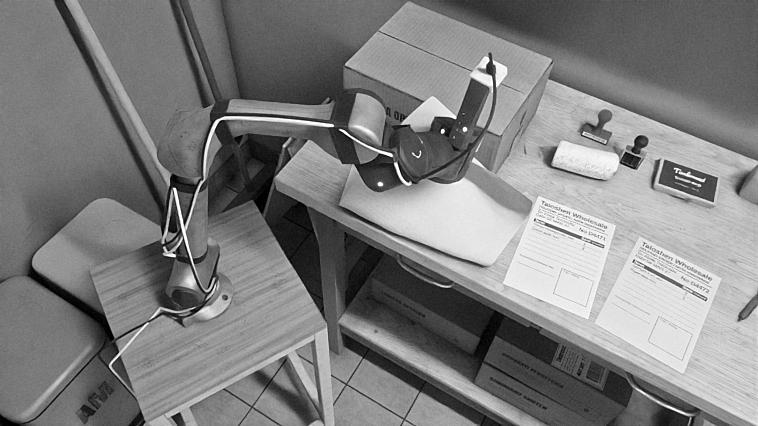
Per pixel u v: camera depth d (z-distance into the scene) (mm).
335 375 1819
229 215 1250
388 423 1741
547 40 1279
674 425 1477
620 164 1188
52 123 1420
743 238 1094
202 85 1853
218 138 720
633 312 998
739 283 1038
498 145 1041
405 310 1640
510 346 1326
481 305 1565
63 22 1327
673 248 1076
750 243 1088
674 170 1162
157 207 1926
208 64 1669
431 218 1024
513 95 1080
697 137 1257
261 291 1150
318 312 1128
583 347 992
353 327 1647
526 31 1290
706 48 1117
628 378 1033
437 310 1553
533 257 1053
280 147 2160
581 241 1077
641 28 1154
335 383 1804
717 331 984
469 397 1554
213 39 1803
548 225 1095
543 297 1008
